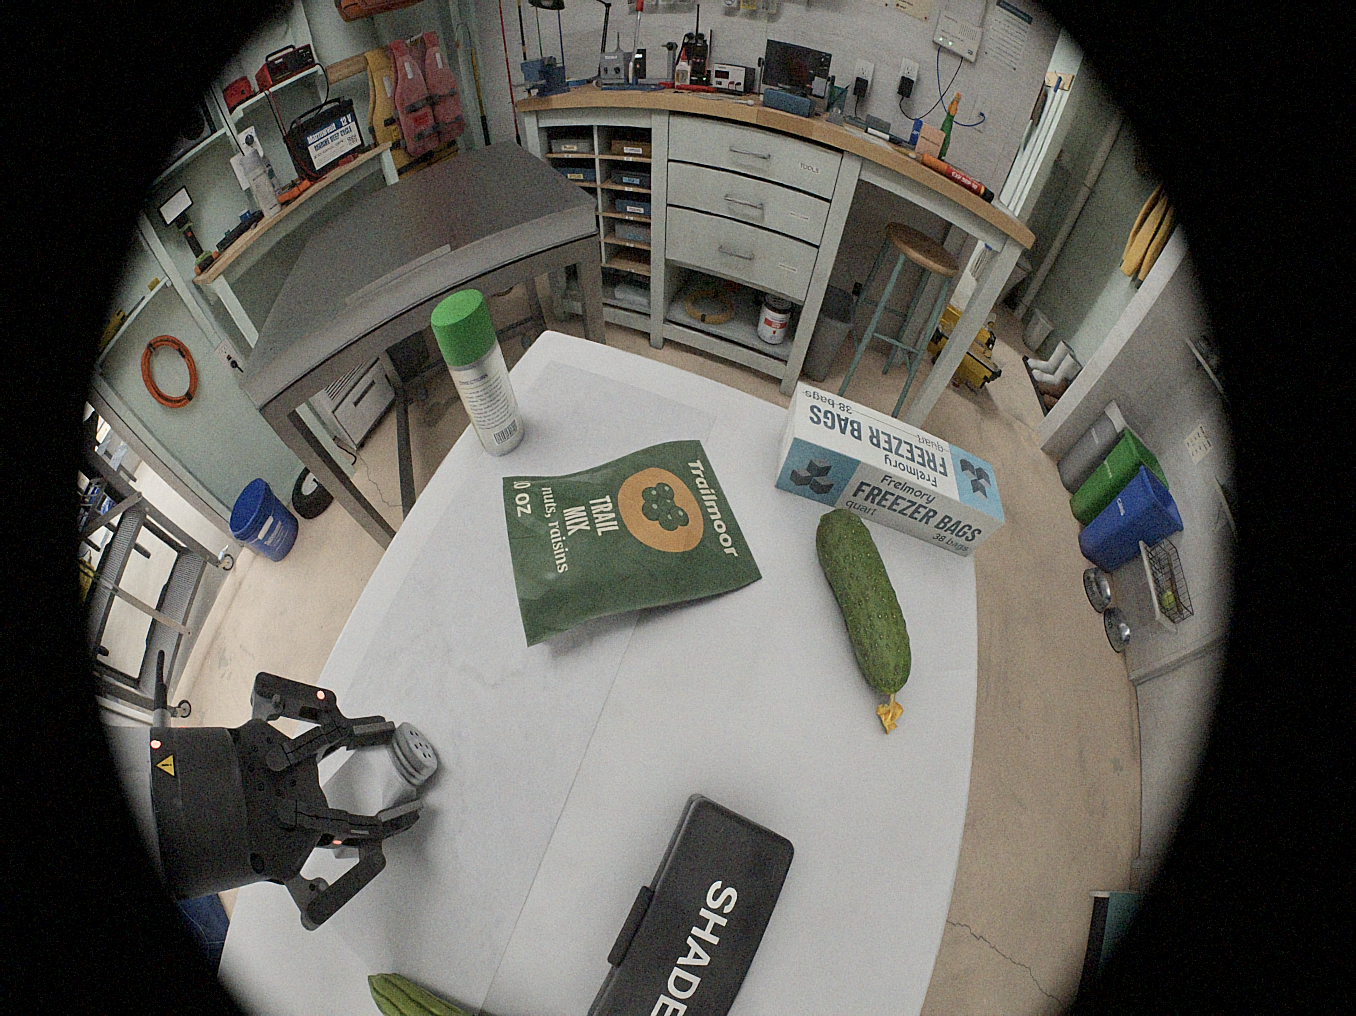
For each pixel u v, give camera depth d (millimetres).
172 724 677
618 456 359
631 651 277
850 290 1546
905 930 174
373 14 606
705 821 183
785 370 1392
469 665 266
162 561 1003
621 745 246
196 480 741
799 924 186
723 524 324
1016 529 1212
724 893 164
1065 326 1652
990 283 765
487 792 224
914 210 1131
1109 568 1074
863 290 1301
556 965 172
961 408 1538
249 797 99
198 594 957
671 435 373
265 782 112
